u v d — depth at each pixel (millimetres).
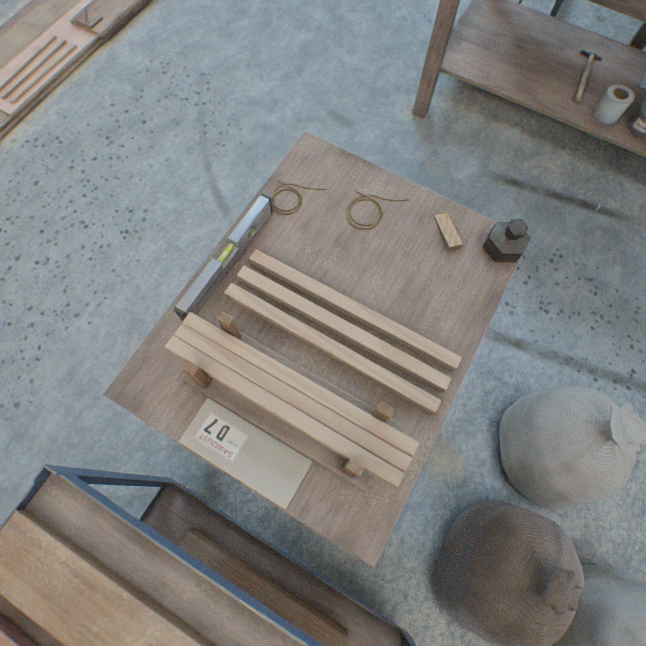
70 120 1998
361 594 1347
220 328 836
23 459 1480
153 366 826
